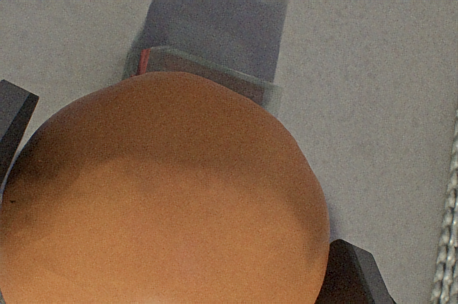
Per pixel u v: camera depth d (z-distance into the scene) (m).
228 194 0.084
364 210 0.295
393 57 0.302
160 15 0.219
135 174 0.083
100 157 0.084
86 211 0.082
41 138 0.094
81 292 0.082
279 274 0.087
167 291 0.081
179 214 0.081
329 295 0.106
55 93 0.196
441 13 0.328
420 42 0.316
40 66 0.192
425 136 0.323
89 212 0.082
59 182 0.085
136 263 0.080
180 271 0.081
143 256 0.080
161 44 0.220
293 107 0.262
